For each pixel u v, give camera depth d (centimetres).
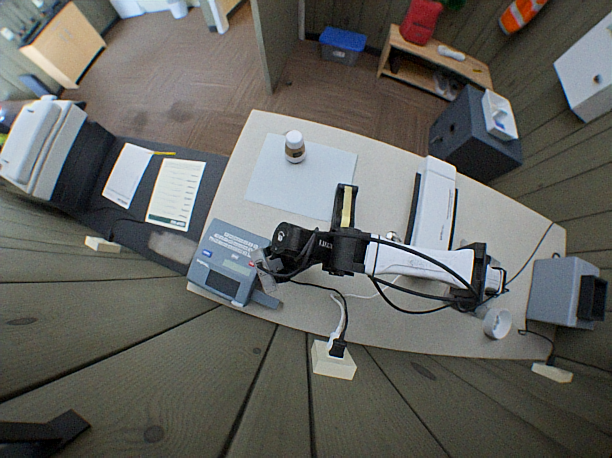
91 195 82.2
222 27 187.1
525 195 96.9
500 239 63.8
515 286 60.6
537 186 87.6
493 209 65.7
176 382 19.7
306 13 157.8
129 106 176.5
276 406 22.0
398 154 68.6
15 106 100.9
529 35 84.8
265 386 26.1
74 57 160.7
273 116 70.6
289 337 50.9
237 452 12.9
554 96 72.9
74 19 133.0
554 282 49.2
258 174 66.6
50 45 123.3
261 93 175.5
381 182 66.7
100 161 82.2
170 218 80.5
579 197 58.9
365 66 183.4
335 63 183.3
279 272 47.4
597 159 49.5
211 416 16.5
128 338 23.3
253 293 57.7
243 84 177.7
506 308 59.2
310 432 18.6
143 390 15.7
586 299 37.0
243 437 15.1
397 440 17.8
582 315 36.7
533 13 68.9
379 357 49.6
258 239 60.1
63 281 26.6
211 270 55.5
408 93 178.3
